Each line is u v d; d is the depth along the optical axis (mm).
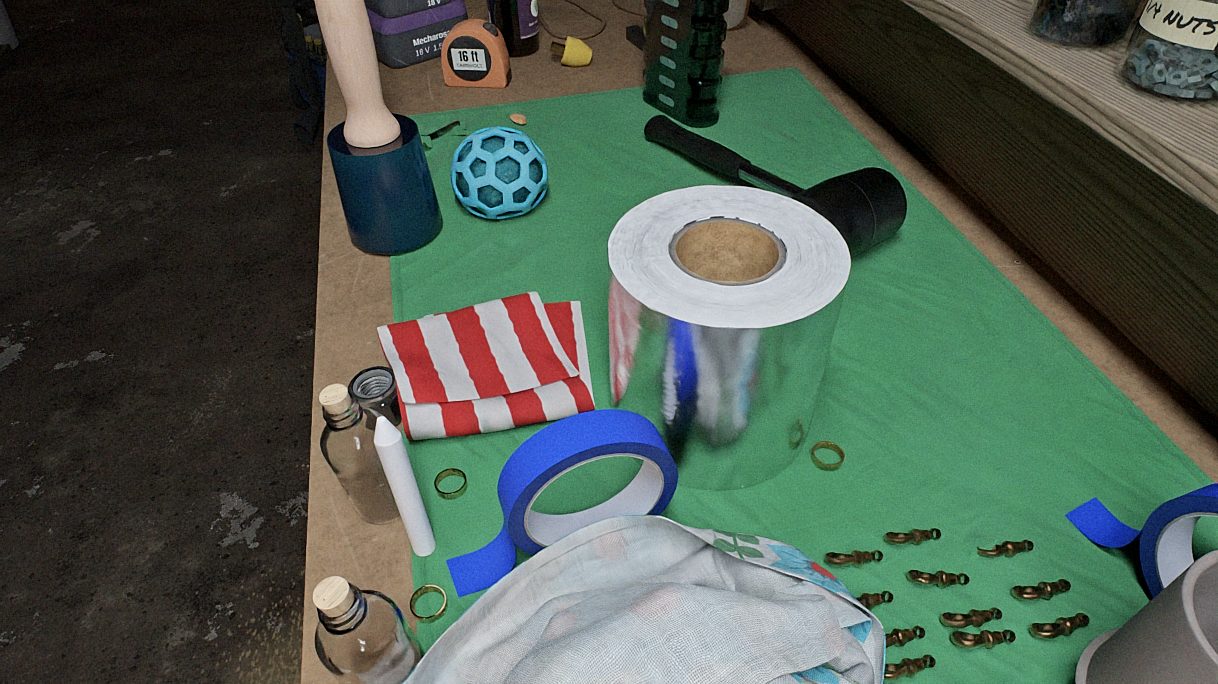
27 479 1624
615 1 1082
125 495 1590
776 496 475
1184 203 508
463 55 870
